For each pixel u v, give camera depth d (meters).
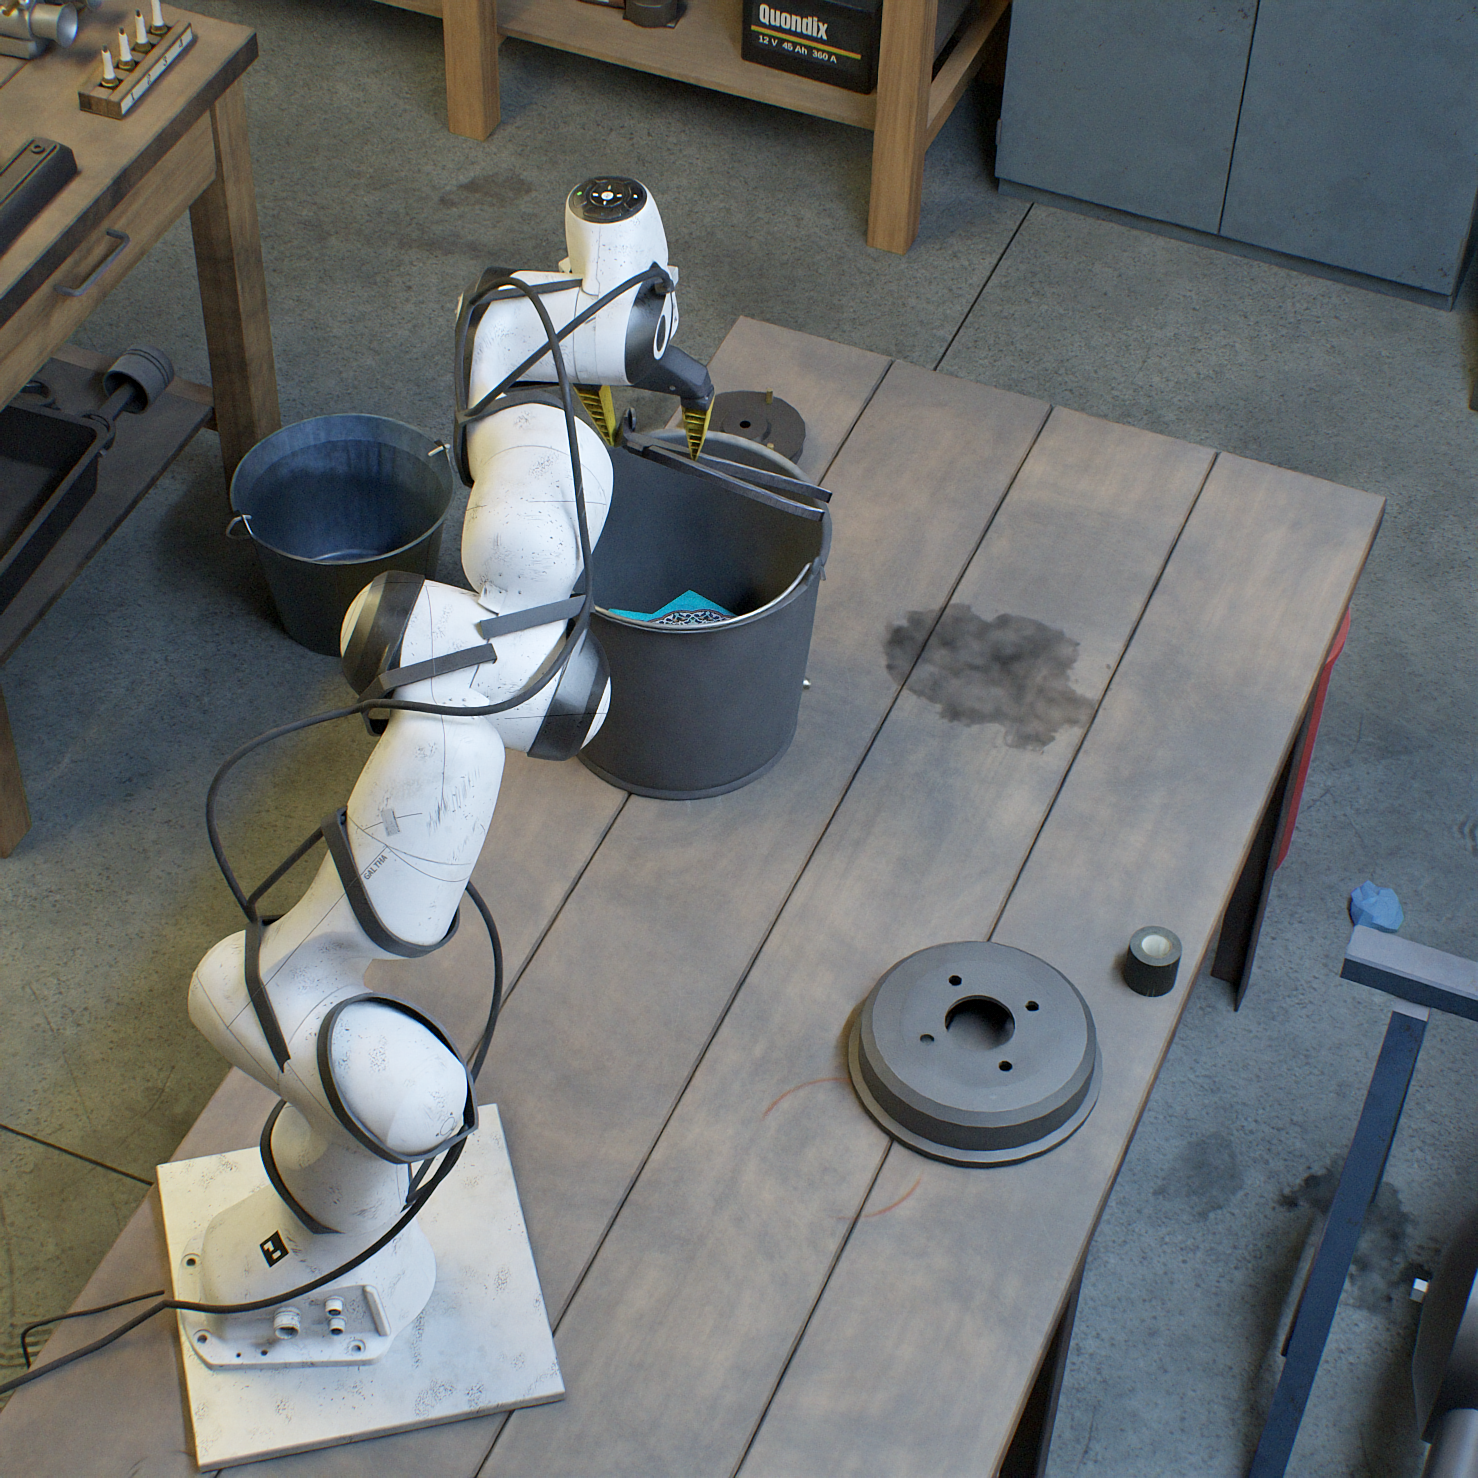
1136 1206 3.767
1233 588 3.302
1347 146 4.835
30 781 4.228
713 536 3.142
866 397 3.514
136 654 4.406
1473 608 4.528
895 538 3.347
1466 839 4.205
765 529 3.101
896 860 3.018
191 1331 2.597
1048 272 5.075
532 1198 2.728
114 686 4.360
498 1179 2.723
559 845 3.023
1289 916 4.101
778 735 3.065
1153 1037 2.869
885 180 5.002
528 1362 2.592
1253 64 4.802
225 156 4.106
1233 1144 3.836
